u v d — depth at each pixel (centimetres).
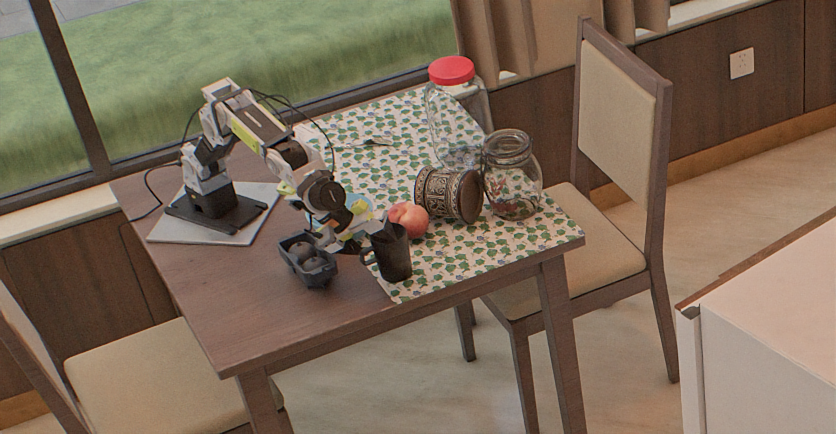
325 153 357.9
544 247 326.2
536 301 360.9
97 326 397.0
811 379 278.5
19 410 399.0
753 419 301.7
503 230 331.5
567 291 341.7
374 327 319.4
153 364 346.2
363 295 315.5
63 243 378.1
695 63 453.0
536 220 334.0
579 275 366.5
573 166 395.6
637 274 374.3
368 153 357.3
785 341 283.8
